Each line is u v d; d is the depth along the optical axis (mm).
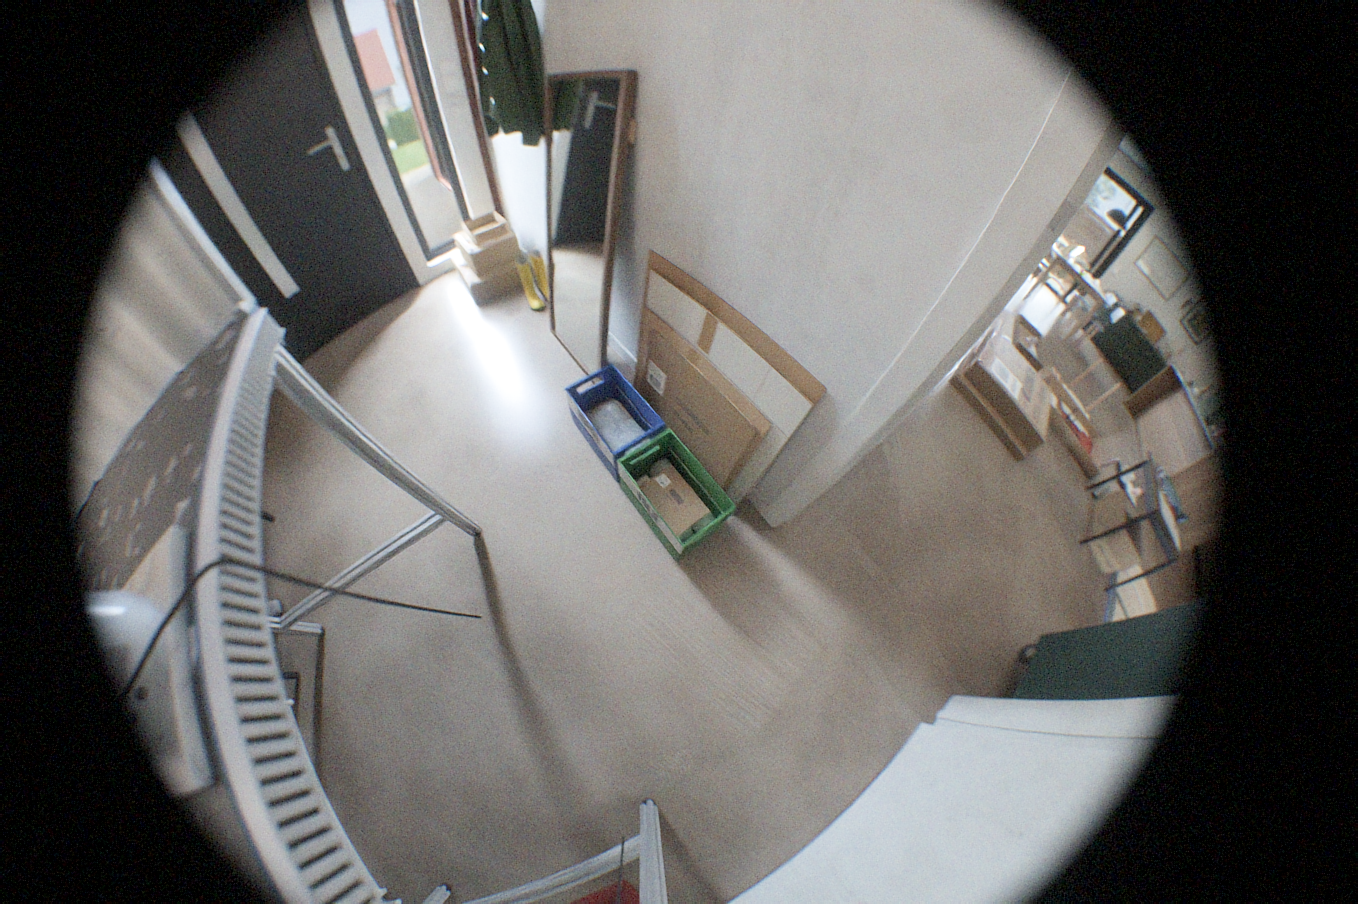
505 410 1264
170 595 75
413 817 571
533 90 671
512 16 407
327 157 795
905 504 1111
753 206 497
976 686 760
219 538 116
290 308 1178
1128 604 732
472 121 1123
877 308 426
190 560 99
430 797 620
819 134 315
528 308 1554
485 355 1404
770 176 428
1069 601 847
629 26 353
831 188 363
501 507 1084
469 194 1466
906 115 209
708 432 968
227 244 679
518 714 789
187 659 69
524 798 663
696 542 943
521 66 562
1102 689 312
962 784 406
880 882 313
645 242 825
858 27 159
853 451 616
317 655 777
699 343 836
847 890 345
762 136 384
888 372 459
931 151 218
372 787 593
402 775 639
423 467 1143
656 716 807
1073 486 1155
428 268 1664
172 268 125
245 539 141
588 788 695
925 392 458
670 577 998
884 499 1120
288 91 425
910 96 187
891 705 779
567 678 850
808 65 244
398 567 966
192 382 181
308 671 741
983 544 1022
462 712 773
